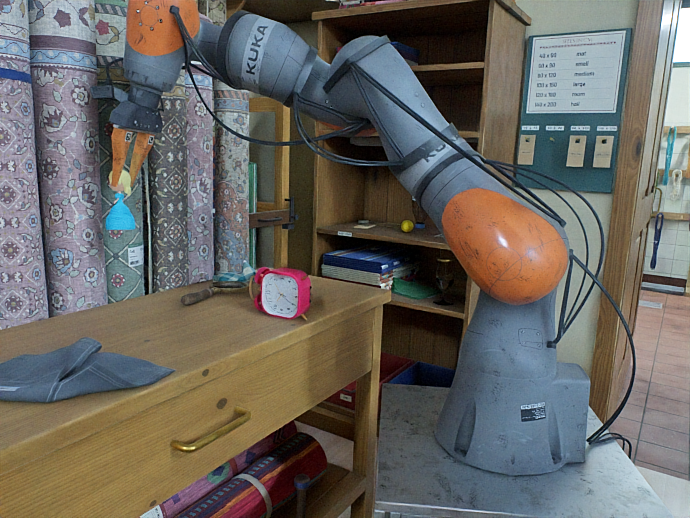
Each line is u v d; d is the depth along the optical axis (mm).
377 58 928
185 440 861
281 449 1345
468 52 2349
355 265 2324
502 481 896
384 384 1257
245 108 1498
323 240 2465
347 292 1348
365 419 1419
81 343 841
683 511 1988
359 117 1010
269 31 978
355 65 913
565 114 2215
